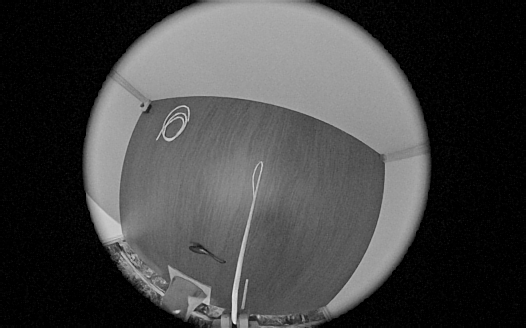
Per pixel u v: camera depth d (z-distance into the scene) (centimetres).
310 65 18.0
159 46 10.2
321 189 34.7
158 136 38.8
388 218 23.2
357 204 33.0
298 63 18.8
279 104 39.3
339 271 26.4
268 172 36.0
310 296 23.6
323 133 38.3
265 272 29.2
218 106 40.8
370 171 35.3
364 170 35.4
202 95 42.0
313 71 19.5
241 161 36.7
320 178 35.4
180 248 30.6
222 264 29.9
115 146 28.7
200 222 33.2
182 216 33.4
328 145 37.5
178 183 35.6
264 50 17.3
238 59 21.5
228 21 8.6
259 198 34.6
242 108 40.4
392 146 24.7
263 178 35.7
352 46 6.8
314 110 35.4
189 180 35.8
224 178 35.8
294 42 12.8
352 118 28.8
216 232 32.6
